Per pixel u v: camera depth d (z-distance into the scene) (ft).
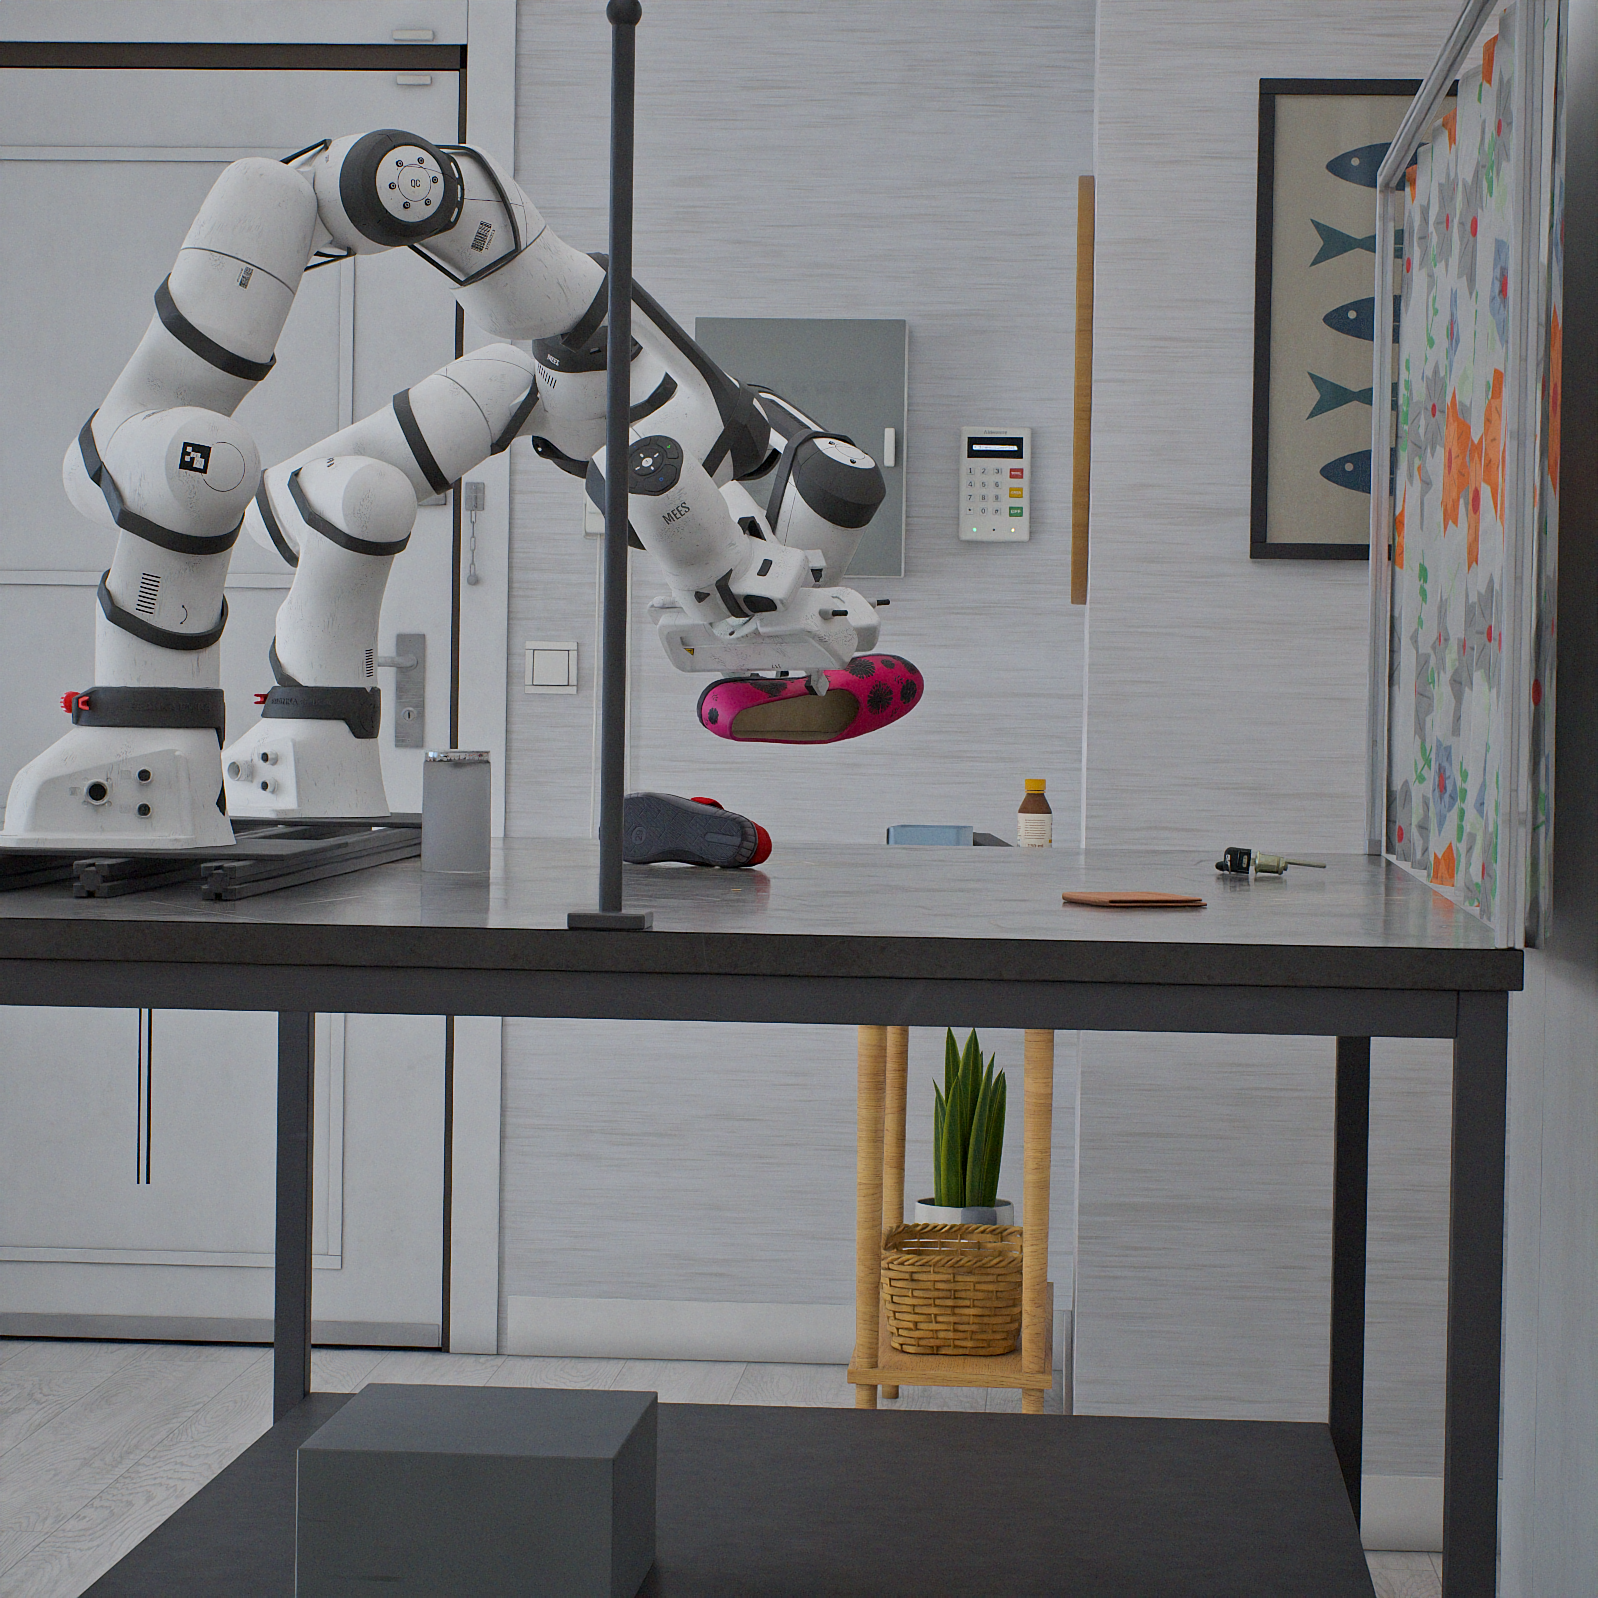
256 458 11.843
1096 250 17.054
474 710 21.537
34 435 21.695
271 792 14.529
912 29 21.322
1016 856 15.021
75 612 21.708
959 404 21.363
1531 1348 12.635
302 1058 15.970
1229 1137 17.126
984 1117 19.948
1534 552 10.929
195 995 10.439
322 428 21.593
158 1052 21.748
